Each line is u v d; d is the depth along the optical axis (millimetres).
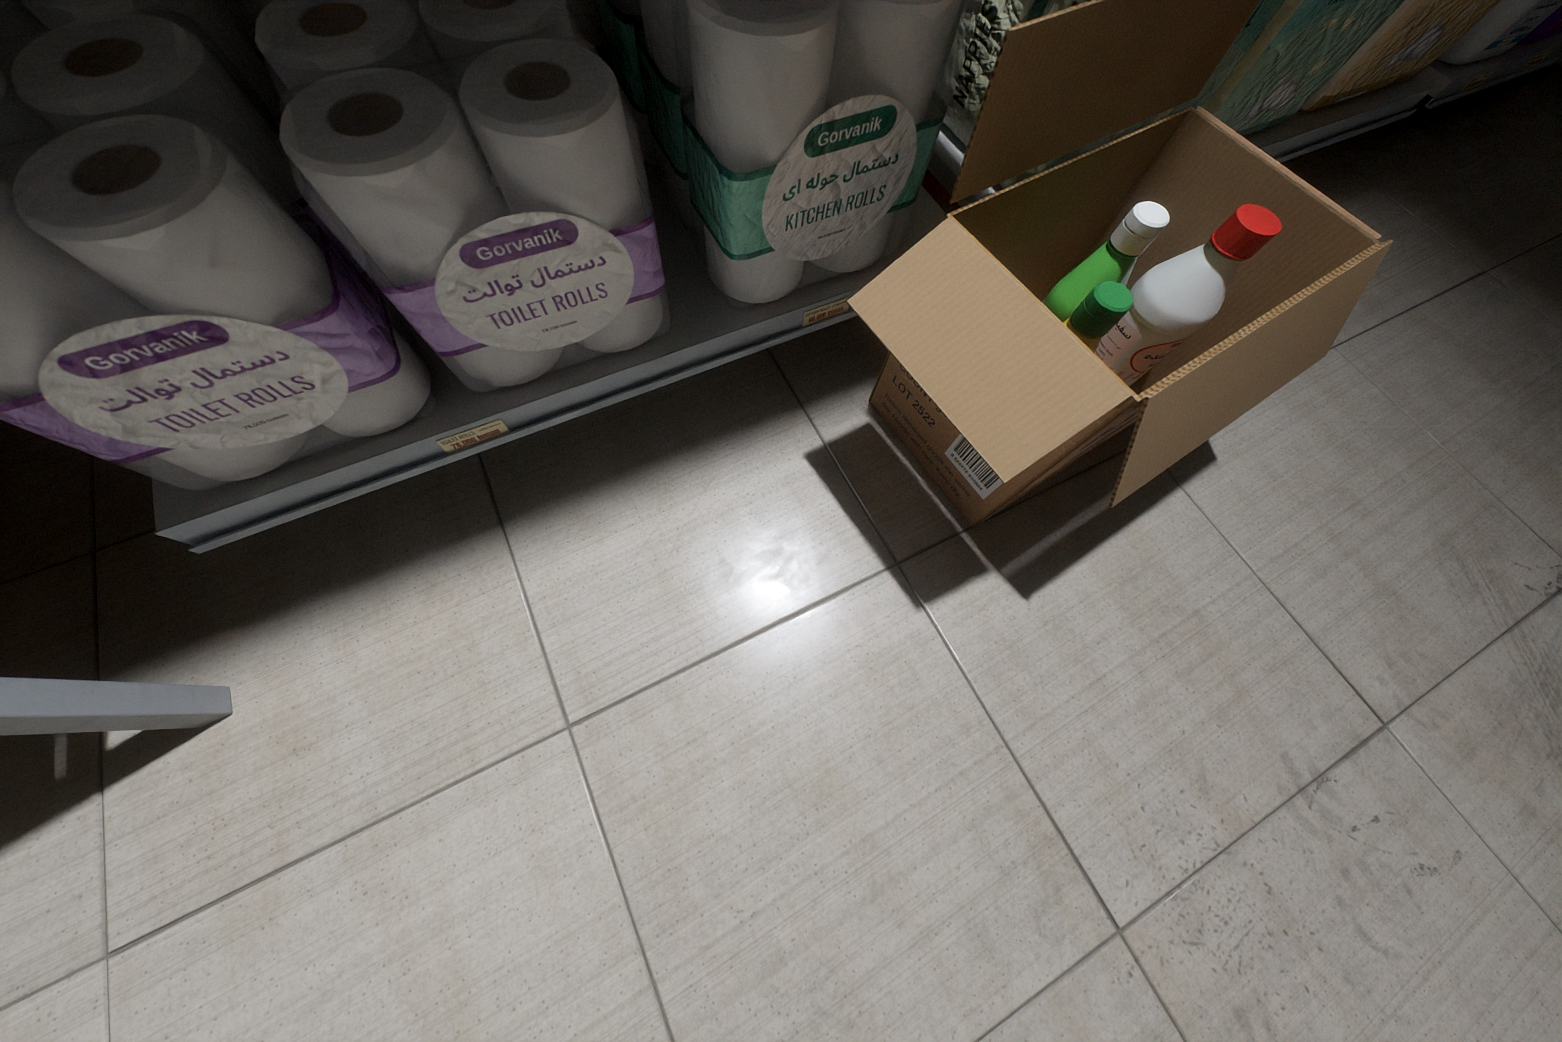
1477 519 650
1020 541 601
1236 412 451
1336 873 488
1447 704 557
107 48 312
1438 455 685
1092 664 551
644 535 577
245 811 456
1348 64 656
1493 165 949
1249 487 648
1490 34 753
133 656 498
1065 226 551
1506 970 466
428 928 432
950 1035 426
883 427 650
